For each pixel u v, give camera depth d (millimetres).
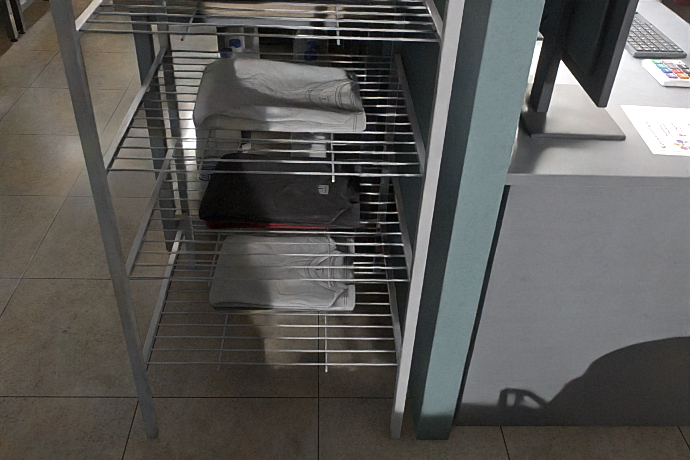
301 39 2627
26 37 3547
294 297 1587
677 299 1383
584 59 1163
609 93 1120
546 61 1281
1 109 2867
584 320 1412
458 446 1572
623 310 1397
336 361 1773
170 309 1909
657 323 1424
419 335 1548
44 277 1998
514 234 1267
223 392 1674
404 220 1501
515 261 1308
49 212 2269
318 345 1818
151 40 1704
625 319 1414
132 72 3235
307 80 1446
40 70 3211
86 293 1949
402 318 1840
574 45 1208
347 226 1430
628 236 1278
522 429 1619
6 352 1752
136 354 1382
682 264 1325
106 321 1859
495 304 1376
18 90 3024
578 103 1379
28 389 1657
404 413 1644
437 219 1347
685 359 1496
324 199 1497
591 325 1422
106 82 3131
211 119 1286
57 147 2625
